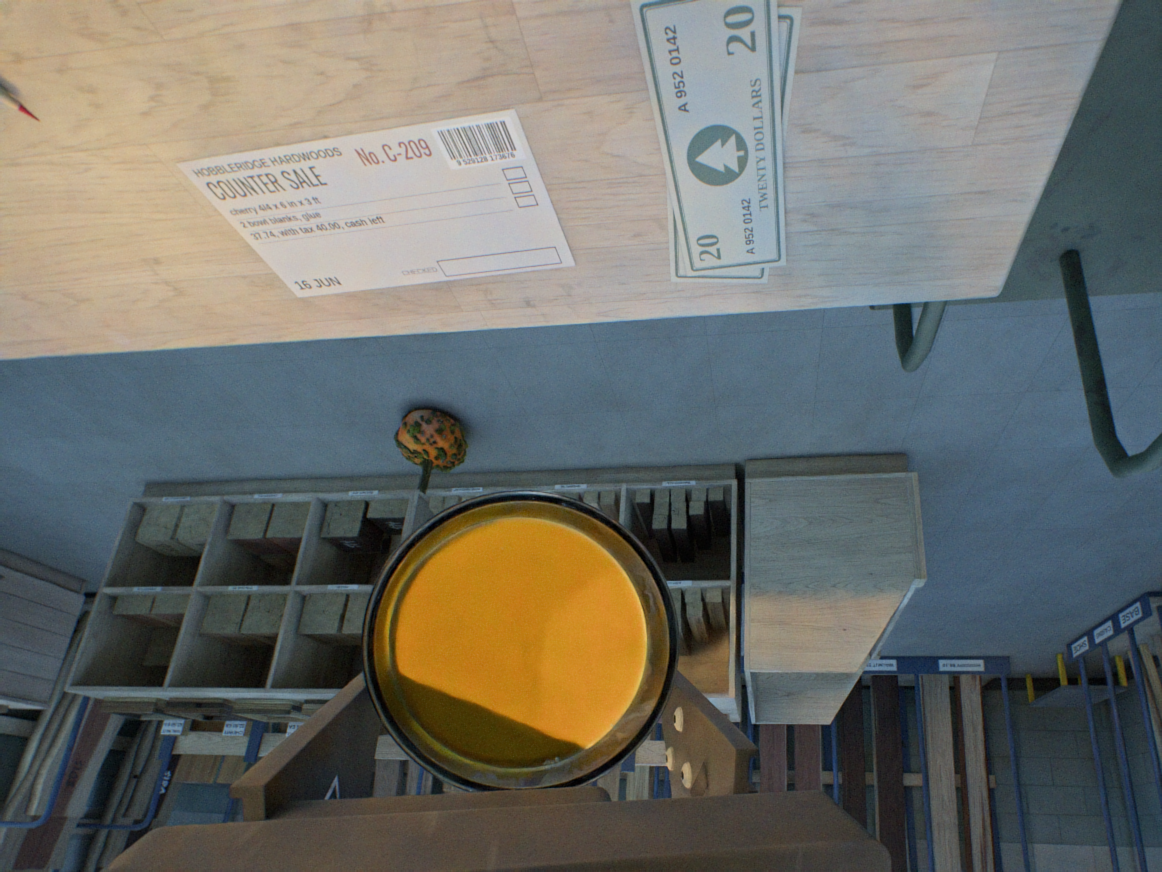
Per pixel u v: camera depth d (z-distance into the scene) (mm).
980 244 413
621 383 1951
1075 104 335
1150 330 1682
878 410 2028
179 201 405
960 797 4846
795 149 361
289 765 106
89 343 529
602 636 192
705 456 2305
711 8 300
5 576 3341
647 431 2176
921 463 2298
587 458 2345
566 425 2161
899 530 2108
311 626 2347
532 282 454
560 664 188
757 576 2116
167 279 464
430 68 329
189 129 363
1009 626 3924
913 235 409
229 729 2545
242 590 2389
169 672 2312
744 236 412
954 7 298
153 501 2574
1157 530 2707
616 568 193
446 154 370
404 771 5379
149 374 1993
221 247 436
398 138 363
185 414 2182
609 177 380
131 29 318
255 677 2687
